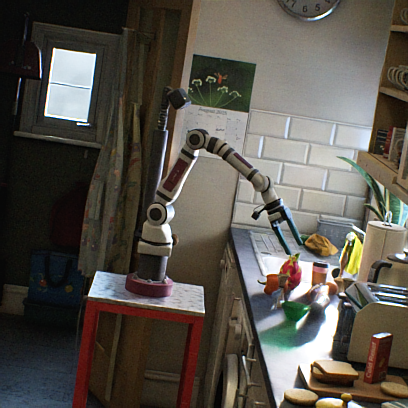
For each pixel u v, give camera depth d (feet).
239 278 14.307
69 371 18.606
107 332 17.284
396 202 15.567
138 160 16.484
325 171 17.092
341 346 11.321
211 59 16.785
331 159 17.060
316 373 9.906
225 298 15.857
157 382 17.545
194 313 12.720
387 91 11.648
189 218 17.185
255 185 12.663
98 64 20.734
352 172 17.114
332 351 11.216
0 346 19.344
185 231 17.218
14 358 18.828
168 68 16.002
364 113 16.981
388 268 12.405
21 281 21.366
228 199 17.151
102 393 17.292
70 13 20.556
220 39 16.747
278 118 16.937
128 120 16.712
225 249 17.012
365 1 16.704
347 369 10.023
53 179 21.056
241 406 12.188
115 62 20.665
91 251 16.509
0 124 20.862
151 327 16.055
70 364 18.970
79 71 20.799
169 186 12.974
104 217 16.412
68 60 20.761
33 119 20.861
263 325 11.792
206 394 16.708
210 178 17.091
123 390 16.533
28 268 21.327
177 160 12.946
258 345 11.183
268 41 16.768
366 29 16.773
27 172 21.022
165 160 15.728
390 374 10.736
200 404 17.683
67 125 20.909
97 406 17.196
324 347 11.316
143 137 16.531
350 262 15.042
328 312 12.789
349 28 16.765
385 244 13.429
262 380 10.985
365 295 11.061
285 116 16.945
